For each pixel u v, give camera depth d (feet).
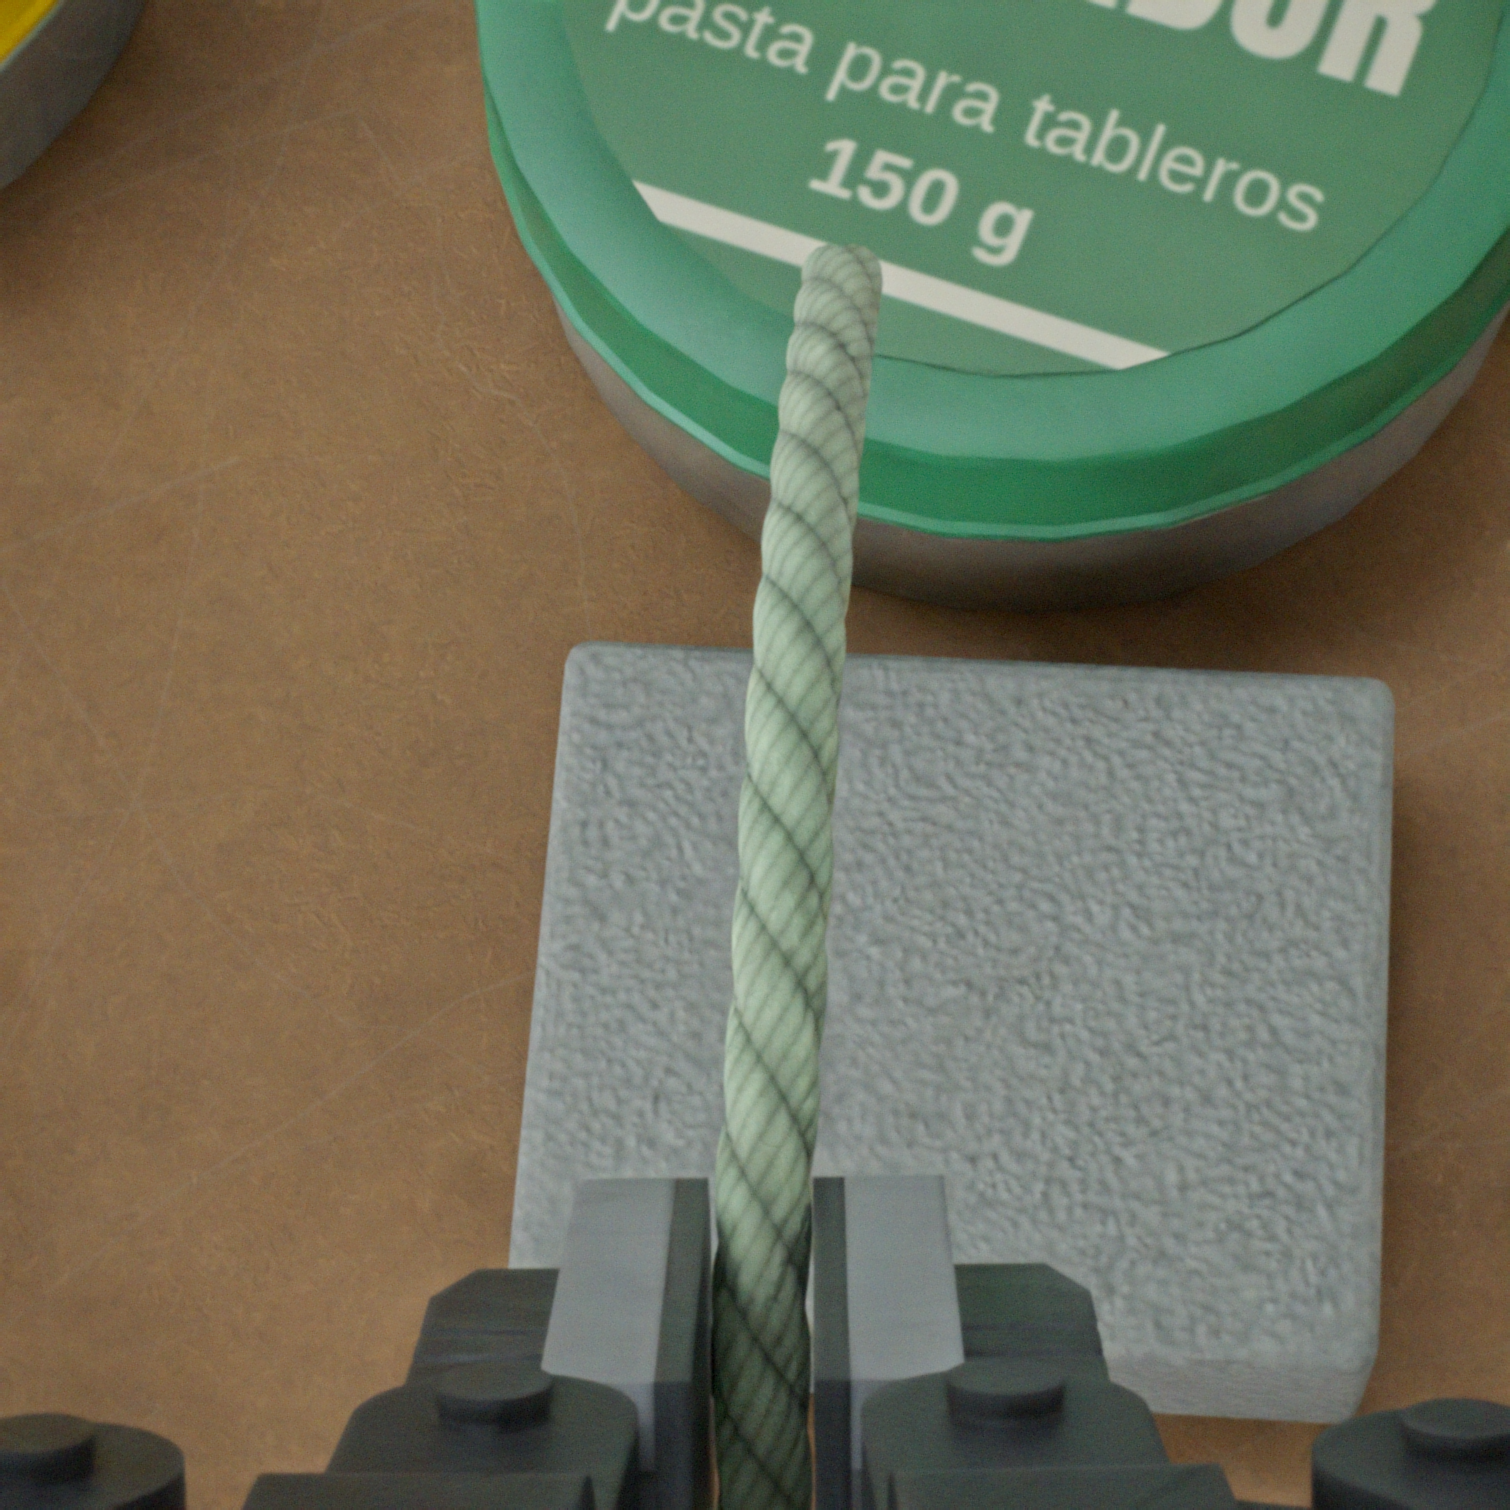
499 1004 1.181
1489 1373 1.133
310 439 1.242
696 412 1.151
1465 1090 1.159
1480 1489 0.568
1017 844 1.113
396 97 1.279
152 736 1.213
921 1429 0.594
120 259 1.265
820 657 0.752
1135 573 1.191
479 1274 0.725
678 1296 0.667
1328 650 1.204
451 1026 1.180
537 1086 1.098
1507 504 1.216
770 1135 0.719
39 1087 1.180
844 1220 0.707
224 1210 1.165
